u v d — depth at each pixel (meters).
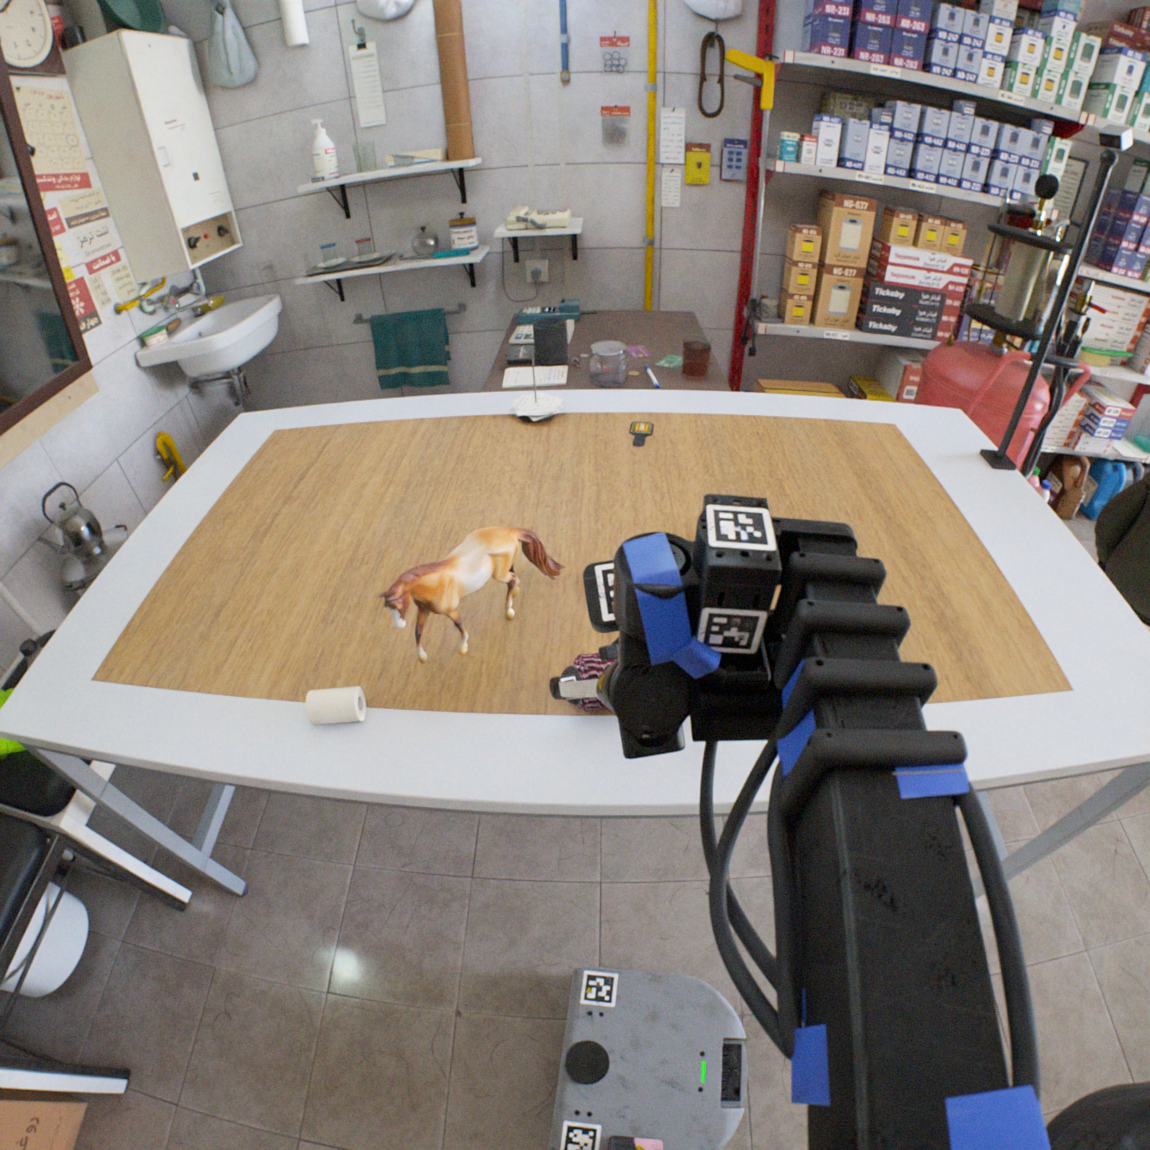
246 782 0.542
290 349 1.970
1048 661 0.600
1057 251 1.024
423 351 1.929
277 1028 0.870
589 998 0.826
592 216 1.656
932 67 1.081
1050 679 0.580
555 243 1.722
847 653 0.210
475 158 1.462
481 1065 0.849
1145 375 1.615
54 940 0.835
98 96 1.023
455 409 1.114
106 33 0.975
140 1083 0.747
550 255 1.752
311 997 0.925
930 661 0.616
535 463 0.947
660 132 1.452
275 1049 0.839
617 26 1.236
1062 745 0.513
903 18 1.004
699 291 1.822
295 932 1.024
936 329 1.627
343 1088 0.799
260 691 0.613
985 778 0.499
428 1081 0.822
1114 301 1.513
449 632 0.679
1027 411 1.265
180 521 0.880
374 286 1.815
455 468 0.946
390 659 0.649
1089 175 1.341
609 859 1.168
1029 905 0.974
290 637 0.676
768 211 1.607
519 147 1.499
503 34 1.254
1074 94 1.047
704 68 1.281
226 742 0.561
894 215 1.429
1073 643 0.619
